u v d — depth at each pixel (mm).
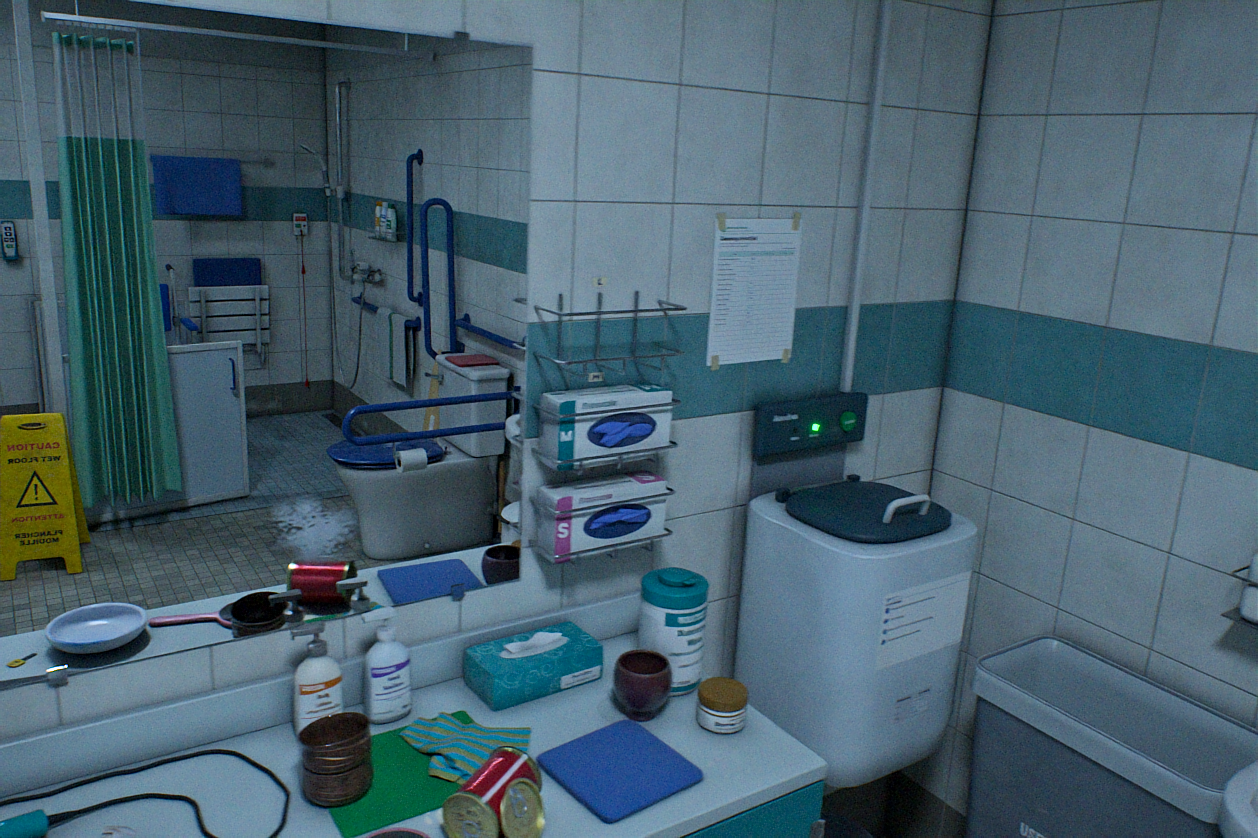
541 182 1605
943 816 2421
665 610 1657
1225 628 1810
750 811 1462
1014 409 2140
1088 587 2033
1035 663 2079
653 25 1650
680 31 1682
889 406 2207
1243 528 1767
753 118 1811
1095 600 2023
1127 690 1950
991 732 1942
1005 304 2134
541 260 1638
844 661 1791
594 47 1600
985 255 2164
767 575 1922
